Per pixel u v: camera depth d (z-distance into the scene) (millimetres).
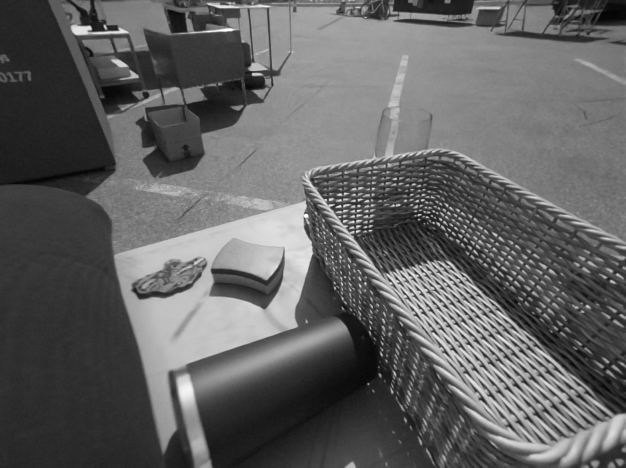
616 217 1835
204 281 443
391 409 310
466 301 414
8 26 1717
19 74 1827
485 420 183
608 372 342
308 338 286
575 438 179
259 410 243
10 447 154
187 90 4045
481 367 339
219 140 2743
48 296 233
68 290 246
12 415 164
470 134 2851
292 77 4606
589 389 320
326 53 6218
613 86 4058
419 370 241
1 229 281
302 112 3339
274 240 513
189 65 2955
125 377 219
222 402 237
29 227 292
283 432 258
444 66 5211
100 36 3280
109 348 229
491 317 387
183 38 2830
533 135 2825
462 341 359
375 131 2907
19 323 207
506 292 420
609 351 330
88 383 194
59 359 197
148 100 3696
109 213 1872
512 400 312
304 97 3785
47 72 1871
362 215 496
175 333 377
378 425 299
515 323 381
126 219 1824
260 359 264
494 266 437
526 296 399
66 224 322
